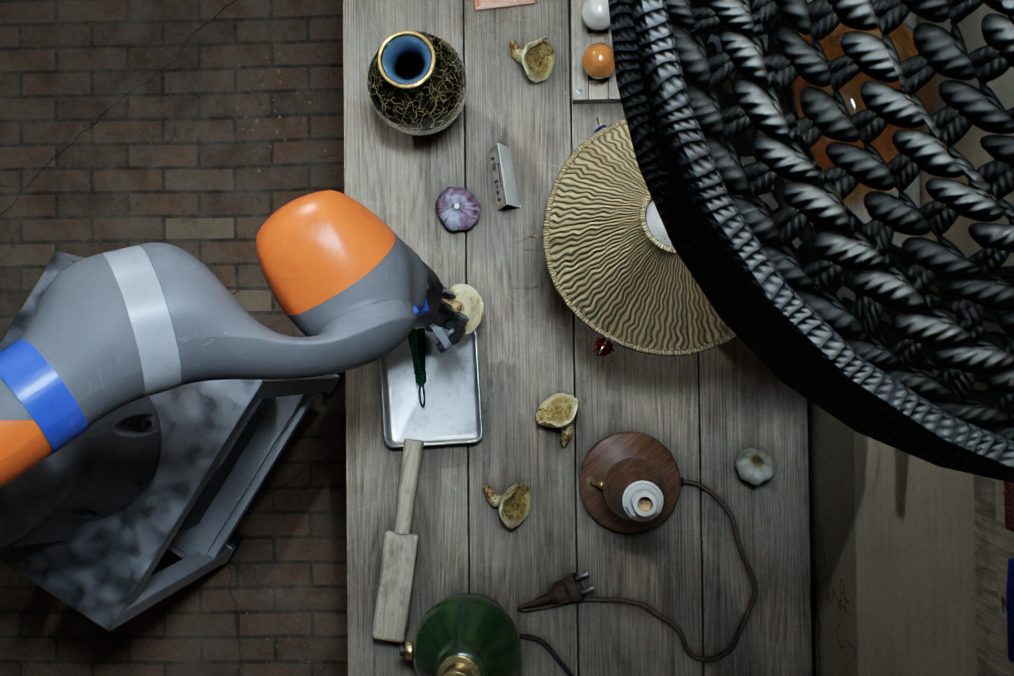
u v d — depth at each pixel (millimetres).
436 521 1487
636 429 1479
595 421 1481
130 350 964
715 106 242
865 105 224
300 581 2346
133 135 2387
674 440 1476
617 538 1476
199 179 2378
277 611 2346
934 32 213
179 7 2389
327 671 2339
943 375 239
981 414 241
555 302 1488
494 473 1485
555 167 1493
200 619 2353
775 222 241
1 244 2393
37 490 1328
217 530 2134
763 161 239
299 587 2346
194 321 986
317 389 2128
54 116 2395
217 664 2349
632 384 1481
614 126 1278
